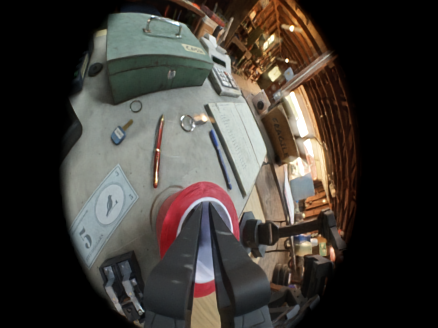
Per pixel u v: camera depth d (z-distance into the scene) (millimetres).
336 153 1769
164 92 224
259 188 1858
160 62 150
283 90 871
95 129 103
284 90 876
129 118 155
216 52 361
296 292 58
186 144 229
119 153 131
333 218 140
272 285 1238
